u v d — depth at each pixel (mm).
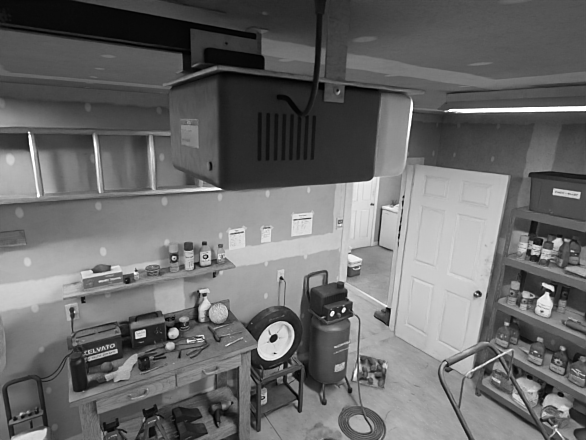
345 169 541
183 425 2524
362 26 624
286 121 469
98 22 427
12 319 2161
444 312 3686
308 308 3227
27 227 2092
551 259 2897
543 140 3014
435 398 3276
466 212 3359
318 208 3201
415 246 3866
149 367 2205
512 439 2865
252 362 2776
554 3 483
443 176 3500
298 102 472
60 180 2123
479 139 3481
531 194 2801
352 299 5119
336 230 3378
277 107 457
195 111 498
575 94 1258
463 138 3621
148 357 2186
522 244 2904
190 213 2590
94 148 2070
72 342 2146
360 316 4662
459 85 1360
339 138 521
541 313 2866
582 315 2907
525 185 3171
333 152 521
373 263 6523
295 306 3331
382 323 4513
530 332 3265
